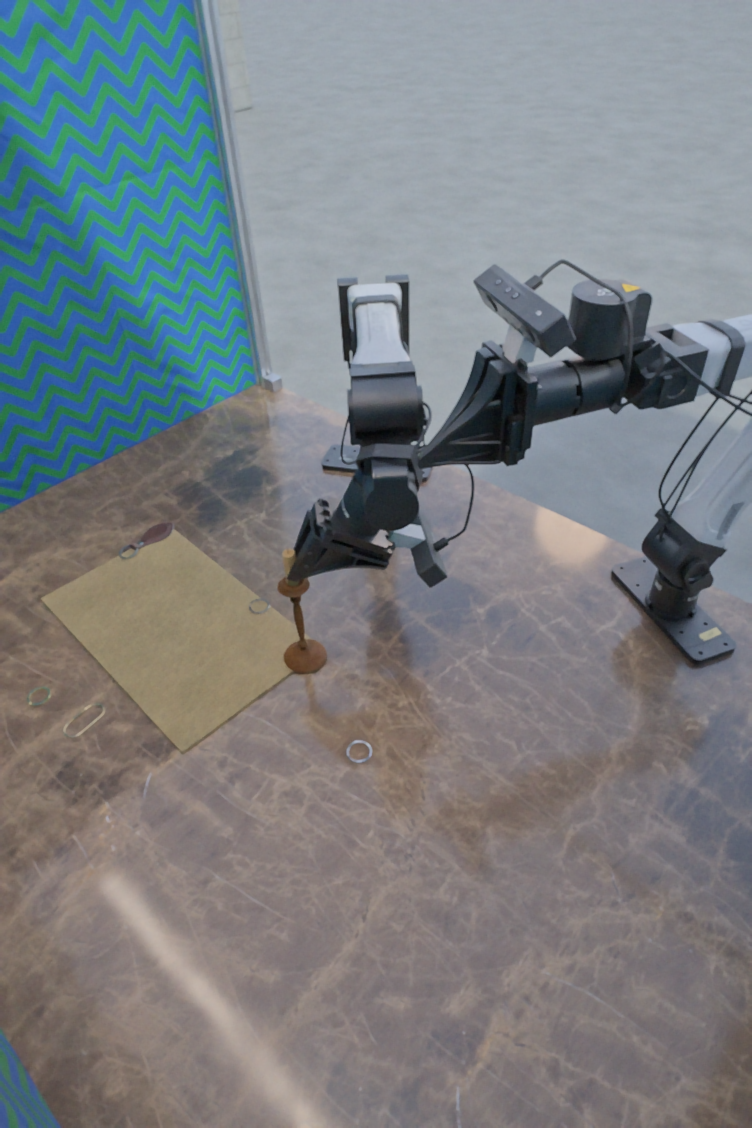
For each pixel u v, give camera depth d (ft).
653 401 2.310
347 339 3.100
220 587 3.601
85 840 2.654
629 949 2.308
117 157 3.763
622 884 2.460
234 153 4.145
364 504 2.401
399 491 2.377
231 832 2.655
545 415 2.242
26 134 3.409
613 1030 2.146
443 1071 2.087
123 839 2.651
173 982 2.289
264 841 2.624
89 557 3.830
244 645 3.310
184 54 3.784
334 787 2.774
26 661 3.309
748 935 2.325
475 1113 2.012
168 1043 2.166
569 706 3.007
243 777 2.821
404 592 3.543
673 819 2.625
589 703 3.015
